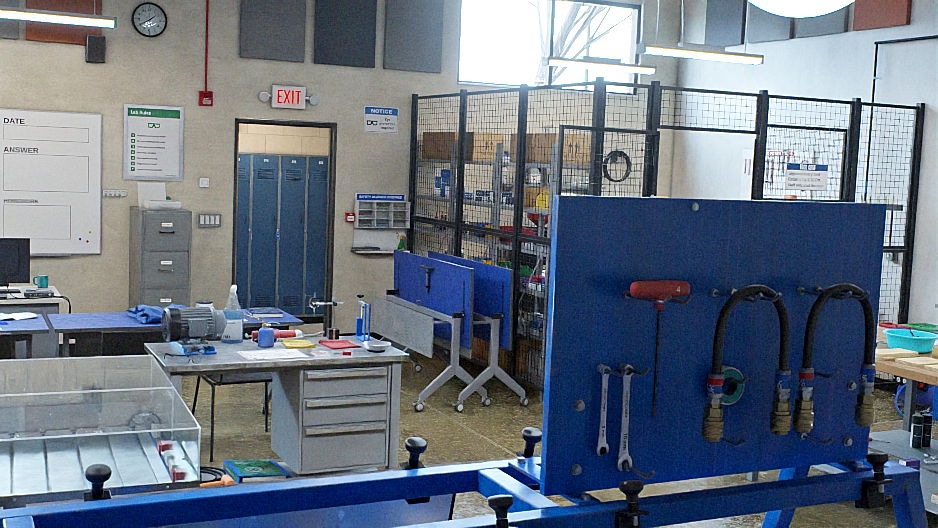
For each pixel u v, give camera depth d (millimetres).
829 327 1554
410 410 7840
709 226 1440
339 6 10080
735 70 11027
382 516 1521
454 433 7236
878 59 9332
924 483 5775
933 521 5808
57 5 9012
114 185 9404
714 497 1414
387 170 10510
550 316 1353
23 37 8968
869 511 5932
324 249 11600
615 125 11615
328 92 10169
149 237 8889
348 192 10356
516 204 8570
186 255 9037
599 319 1378
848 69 9643
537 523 1296
